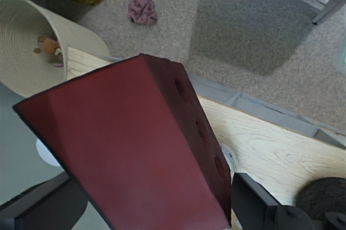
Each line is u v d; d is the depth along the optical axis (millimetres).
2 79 758
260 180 382
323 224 66
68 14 926
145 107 56
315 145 344
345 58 821
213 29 861
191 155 62
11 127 622
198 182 65
